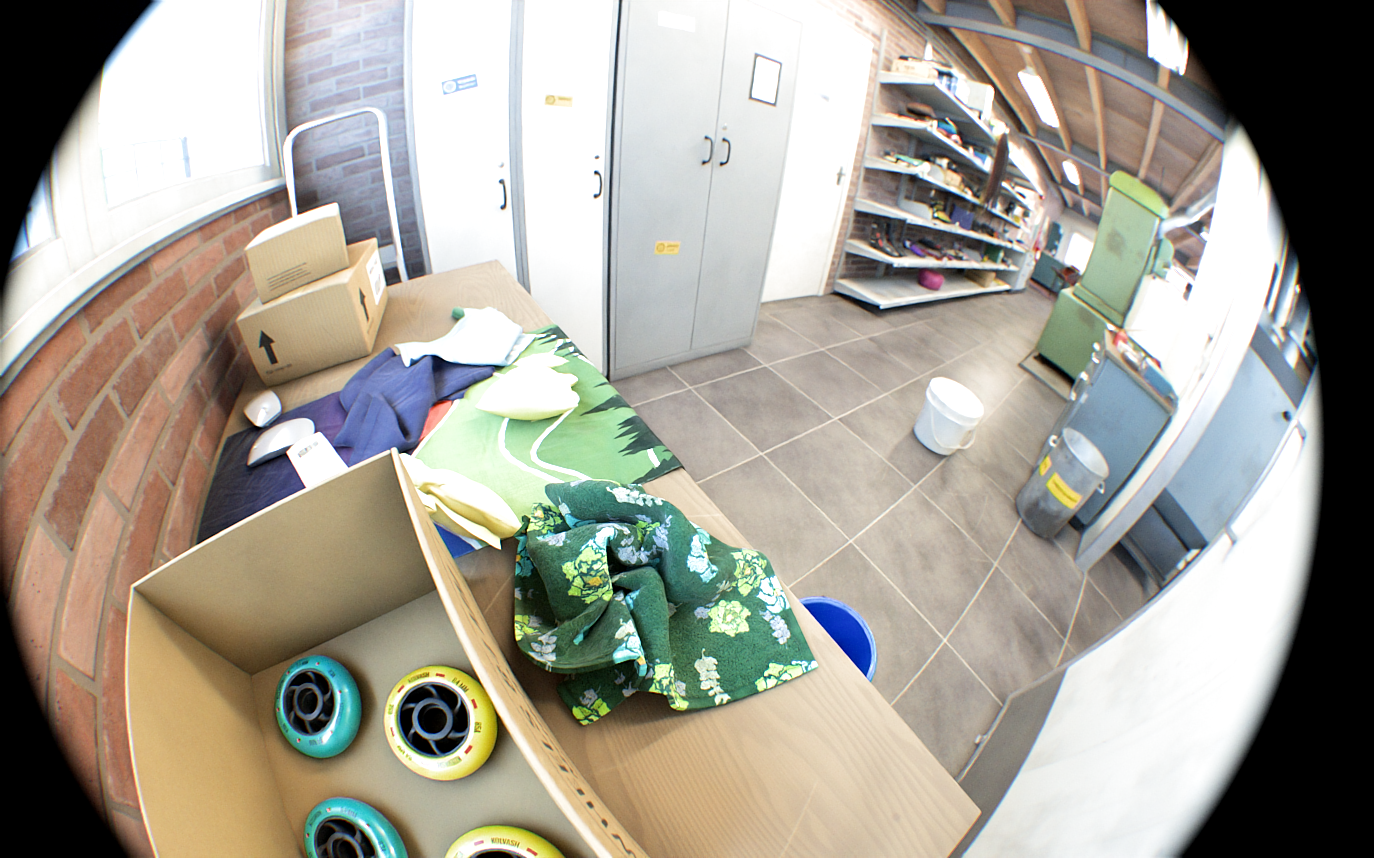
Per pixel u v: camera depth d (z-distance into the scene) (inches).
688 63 42.25
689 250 65.45
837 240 108.79
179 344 13.42
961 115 79.46
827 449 65.78
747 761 8.69
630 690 9.32
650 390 74.42
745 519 54.29
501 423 17.93
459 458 16.16
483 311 25.15
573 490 12.86
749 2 36.99
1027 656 36.49
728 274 73.31
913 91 76.91
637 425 18.12
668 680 9.16
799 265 107.50
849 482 60.39
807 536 52.55
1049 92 61.66
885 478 61.47
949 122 96.81
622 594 11.28
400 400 17.56
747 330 86.13
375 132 39.84
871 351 94.80
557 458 16.57
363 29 26.76
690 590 11.43
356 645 9.68
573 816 3.72
